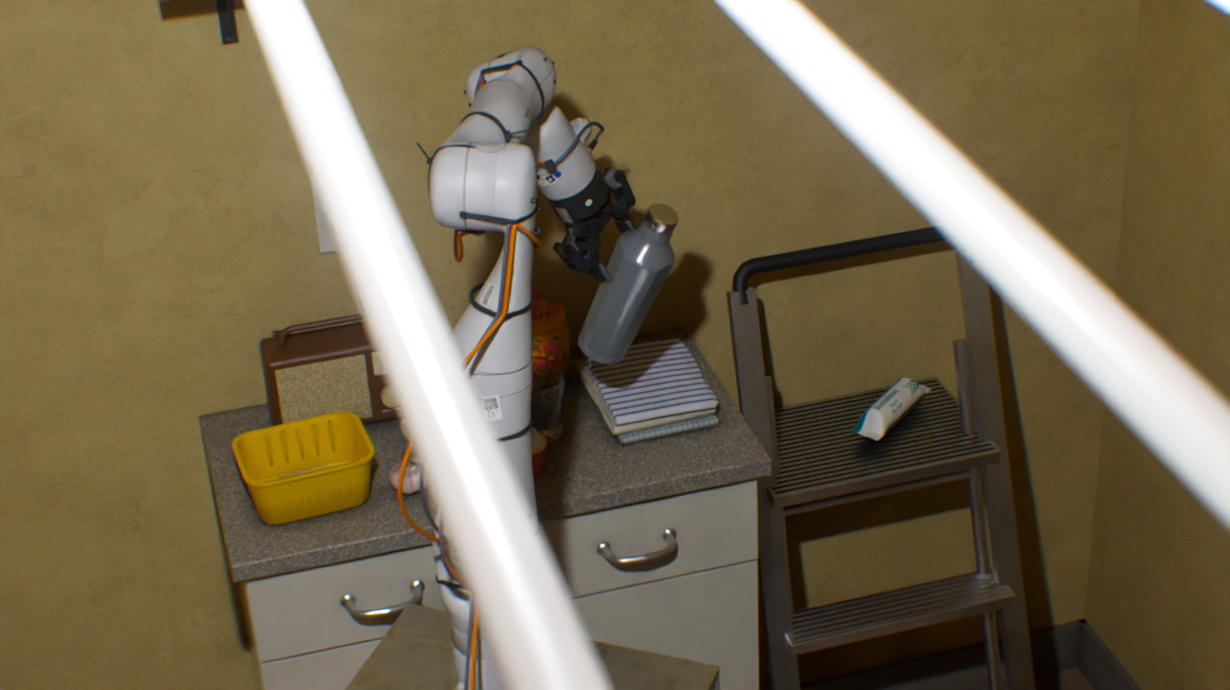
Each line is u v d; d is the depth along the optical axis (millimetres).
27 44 2625
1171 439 279
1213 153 2937
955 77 3038
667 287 3075
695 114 2947
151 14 2652
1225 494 267
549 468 2787
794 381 3225
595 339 2646
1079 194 3205
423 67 2794
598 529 2776
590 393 2918
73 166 2722
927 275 3198
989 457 3097
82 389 2884
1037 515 3506
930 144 357
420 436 287
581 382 2982
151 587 3075
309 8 2708
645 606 2864
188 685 3181
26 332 2818
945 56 3016
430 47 2783
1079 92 3113
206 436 2900
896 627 3102
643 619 2875
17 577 3002
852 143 3044
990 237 329
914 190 354
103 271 2807
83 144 2711
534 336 2908
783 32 411
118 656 3119
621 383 2898
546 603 247
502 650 244
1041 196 3186
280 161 2802
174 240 2814
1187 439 276
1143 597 3408
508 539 259
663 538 2812
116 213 2771
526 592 249
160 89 2704
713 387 2952
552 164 2424
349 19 2731
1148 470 3311
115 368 2883
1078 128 3144
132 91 2695
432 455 281
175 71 2698
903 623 3102
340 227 345
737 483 2805
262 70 2732
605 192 2504
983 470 3137
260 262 2867
